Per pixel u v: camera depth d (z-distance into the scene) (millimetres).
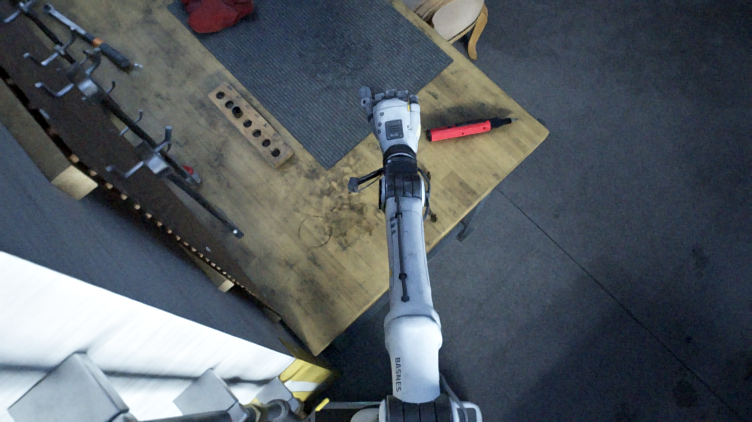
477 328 2124
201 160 1359
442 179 1339
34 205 281
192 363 484
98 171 396
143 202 497
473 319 2133
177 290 452
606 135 2345
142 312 326
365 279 1273
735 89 2402
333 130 1374
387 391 2062
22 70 468
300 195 1331
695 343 2099
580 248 2208
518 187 2283
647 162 2309
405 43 1442
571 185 2283
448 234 2064
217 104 1377
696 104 2383
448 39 2012
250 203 1326
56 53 621
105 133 769
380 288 1267
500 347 2103
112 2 1491
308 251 1292
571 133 2349
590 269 2184
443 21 1983
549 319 2131
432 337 810
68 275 242
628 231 2226
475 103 1396
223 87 1390
